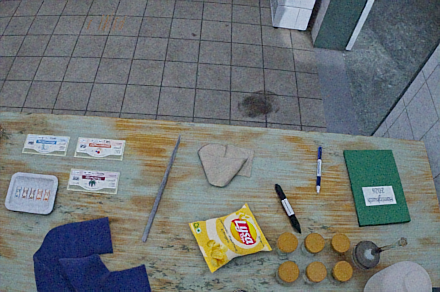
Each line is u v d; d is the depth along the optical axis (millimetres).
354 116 2120
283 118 2060
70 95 2007
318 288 785
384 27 2593
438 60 1007
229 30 2378
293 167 934
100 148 905
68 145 904
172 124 964
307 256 821
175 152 922
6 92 1980
